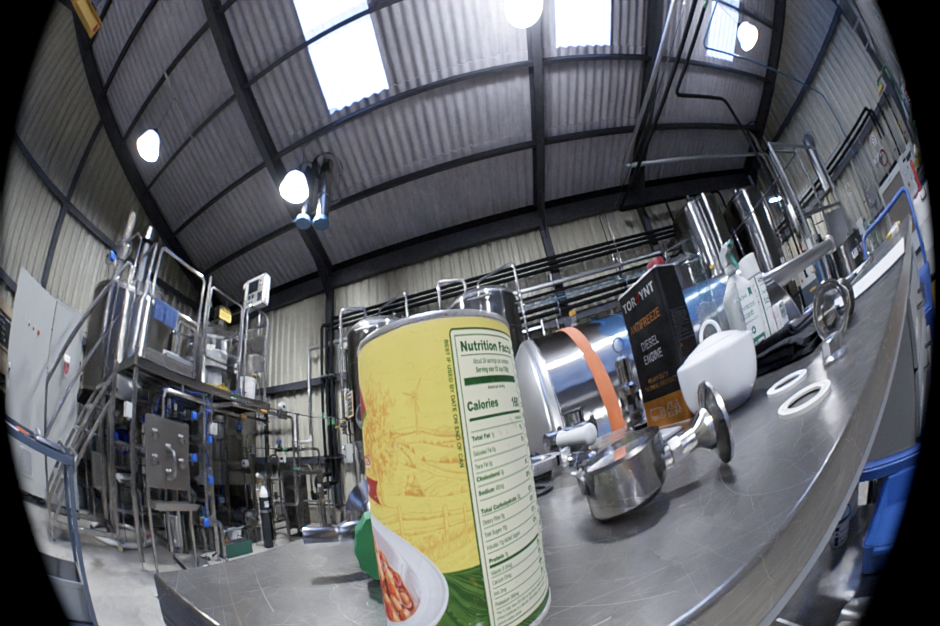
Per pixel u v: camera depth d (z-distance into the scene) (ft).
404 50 11.962
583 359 2.951
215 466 10.574
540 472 1.095
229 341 13.467
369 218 17.713
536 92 13.093
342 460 15.210
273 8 8.946
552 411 2.611
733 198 13.796
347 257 19.494
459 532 0.263
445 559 0.253
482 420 0.312
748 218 12.784
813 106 7.491
